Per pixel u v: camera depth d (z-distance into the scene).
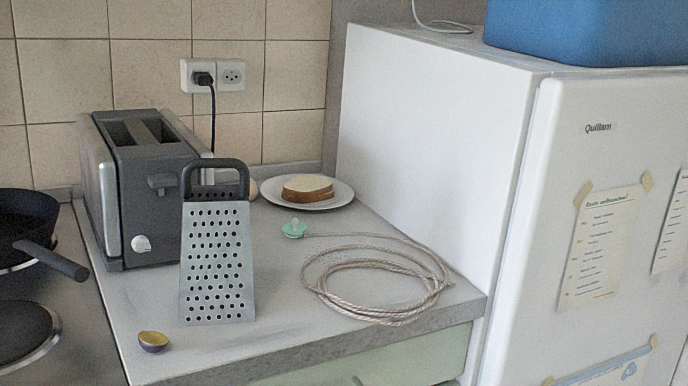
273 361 0.783
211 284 0.798
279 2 1.224
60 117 1.103
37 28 1.033
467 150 0.954
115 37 1.098
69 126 1.117
